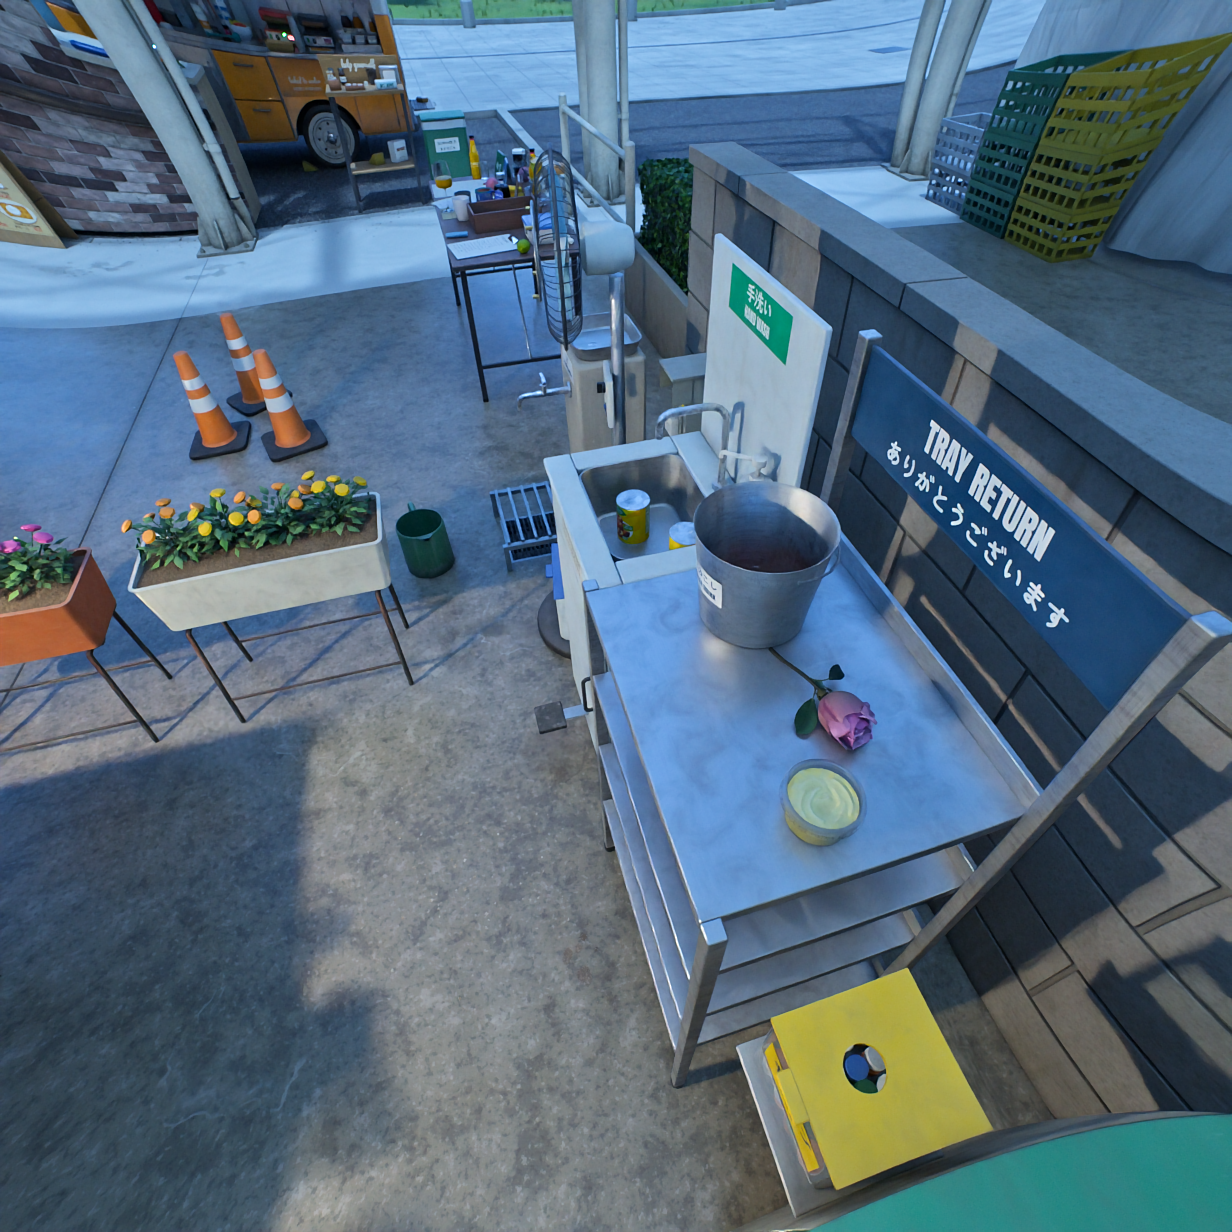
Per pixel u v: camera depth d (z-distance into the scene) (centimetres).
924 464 86.2
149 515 174.9
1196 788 91.5
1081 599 66.5
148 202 531.6
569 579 167.2
